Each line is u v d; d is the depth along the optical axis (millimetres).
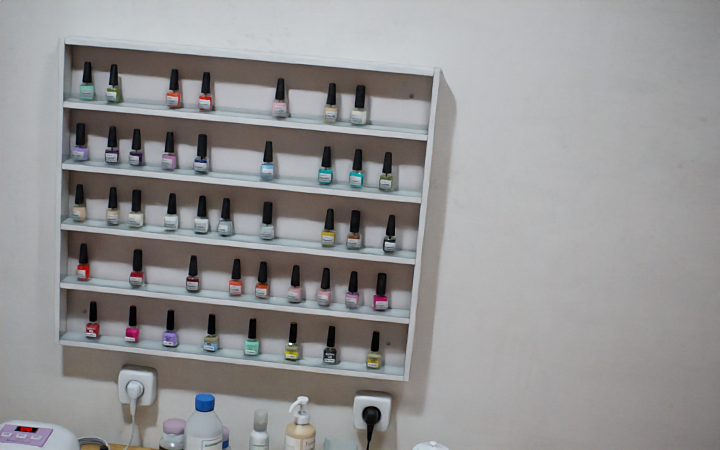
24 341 2427
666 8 2159
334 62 2173
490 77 2217
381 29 2208
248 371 2408
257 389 2417
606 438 2390
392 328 2355
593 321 2327
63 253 2331
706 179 2237
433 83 2170
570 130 2232
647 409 2368
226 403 2430
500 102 2228
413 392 2394
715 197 2245
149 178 2310
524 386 2373
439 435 2415
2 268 2389
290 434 2313
